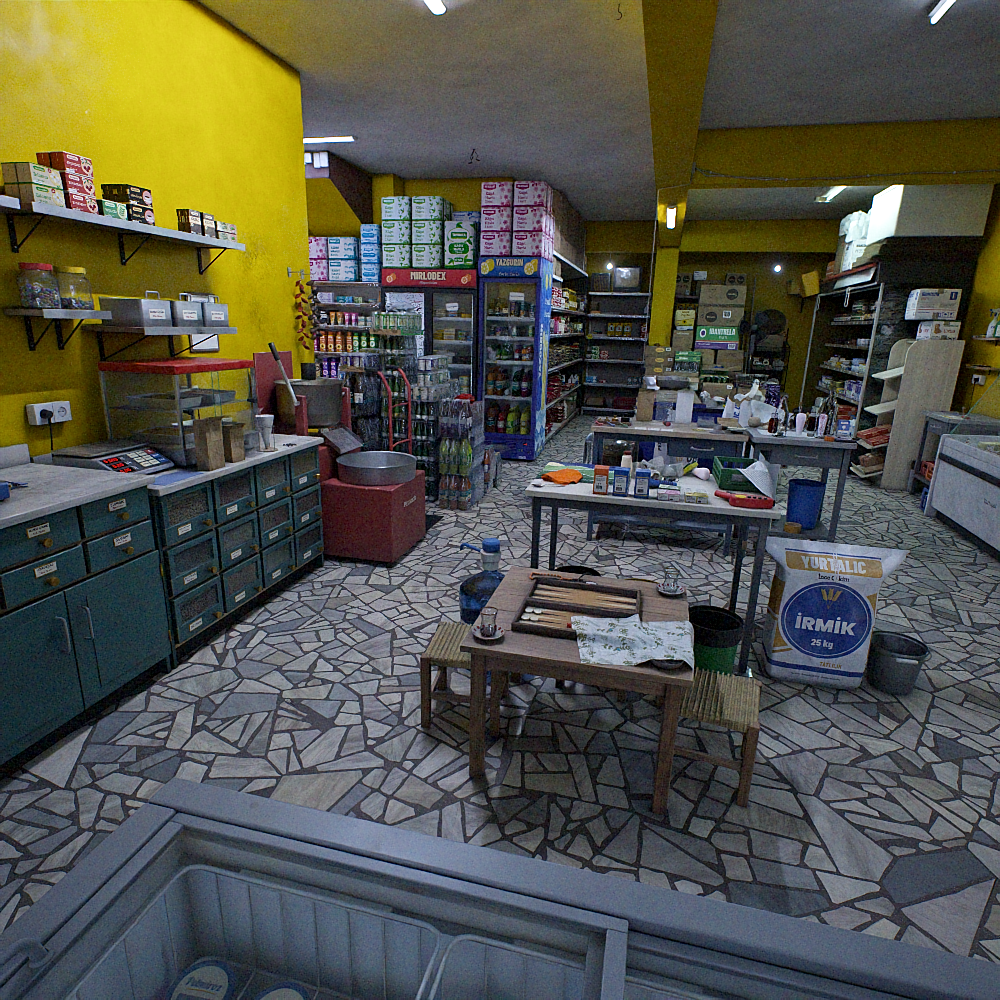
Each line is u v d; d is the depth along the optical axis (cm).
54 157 238.8
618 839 186.3
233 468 287.1
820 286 862.4
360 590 352.2
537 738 230.7
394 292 675.4
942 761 225.1
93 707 234.3
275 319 409.7
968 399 595.3
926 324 594.4
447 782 207.3
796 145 487.2
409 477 390.6
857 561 258.7
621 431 416.8
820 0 301.9
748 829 191.7
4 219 238.7
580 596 230.7
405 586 359.3
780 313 987.1
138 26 288.0
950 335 582.1
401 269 667.1
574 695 258.3
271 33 355.0
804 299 980.7
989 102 425.5
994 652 304.4
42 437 261.7
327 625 311.0
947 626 330.5
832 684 268.5
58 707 212.8
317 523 368.8
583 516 502.1
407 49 370.5
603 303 1051.2
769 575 392.1
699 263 1003.4
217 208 348.5
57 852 175.9
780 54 361.9
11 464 247.9
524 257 632.8
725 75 394.0
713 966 64.7
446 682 260.4
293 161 412.4
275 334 411.2
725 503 264.9
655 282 920.5
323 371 723.9
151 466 265.8
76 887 69.1
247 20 340.3
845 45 348.1
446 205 662.4
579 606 217.2
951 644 311.0
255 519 310.1
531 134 528.4
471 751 207.3
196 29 321.6
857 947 65.0
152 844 75.5
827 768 219.6
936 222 583.2
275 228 400.6
